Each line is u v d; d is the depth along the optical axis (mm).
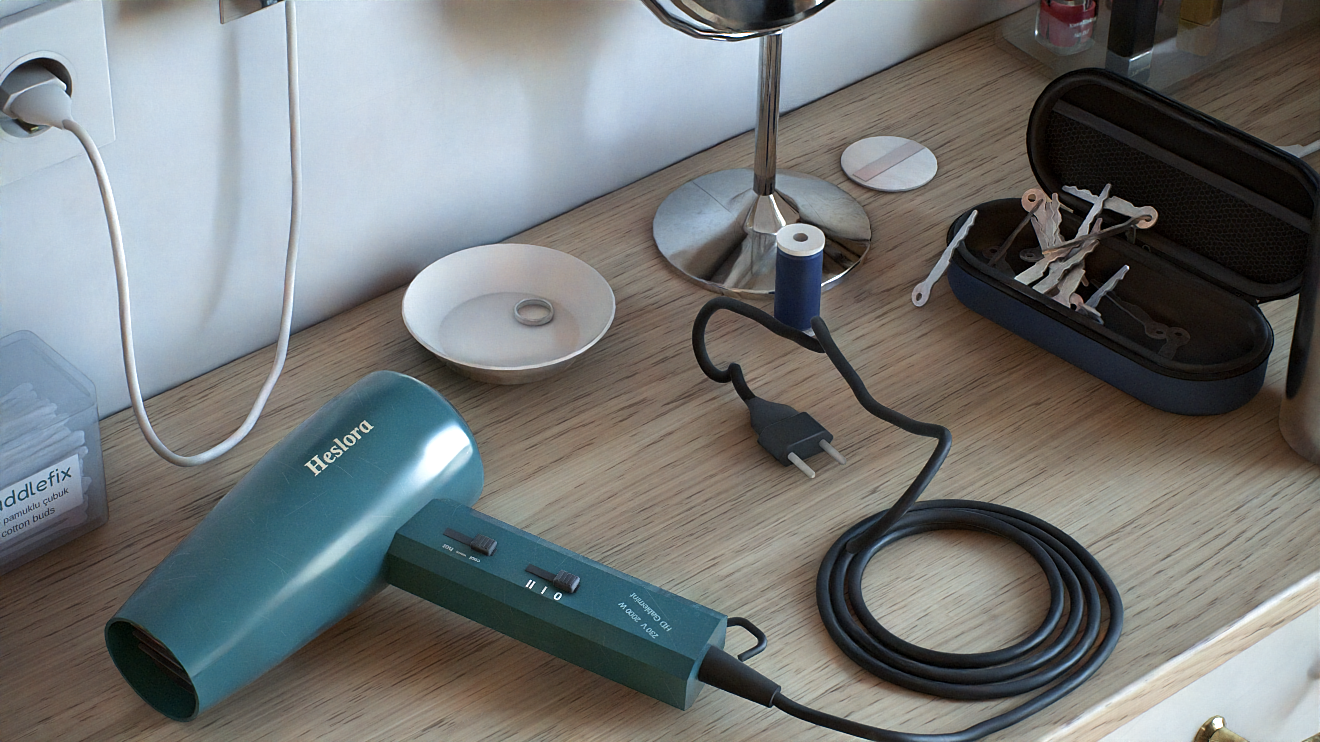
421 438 1502
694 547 1566
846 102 1881
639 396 1659
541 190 1774
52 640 1505
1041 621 1528
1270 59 1927
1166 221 1718
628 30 1757
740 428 1639
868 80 1901
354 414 1503
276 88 1611
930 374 1677
